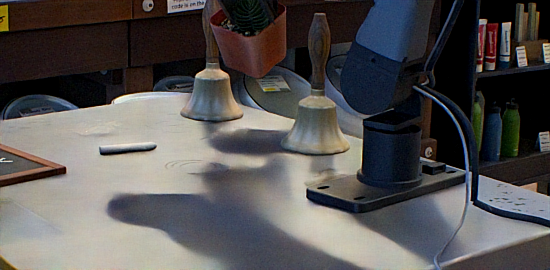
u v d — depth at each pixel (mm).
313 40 1371
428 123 3780
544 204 1214
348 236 1106
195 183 1265
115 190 1237
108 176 1287
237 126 1513
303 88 3512
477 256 1067
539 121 4365
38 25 2801
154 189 1242
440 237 1107
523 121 4428
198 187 1251
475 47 3817
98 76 3067
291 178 1288
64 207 1180
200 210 1175
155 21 3019
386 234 1113
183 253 1056
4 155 1343
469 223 1149
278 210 1179
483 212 1184
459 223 1135
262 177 1290
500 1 4379
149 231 1112
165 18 3035
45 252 1054
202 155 1374
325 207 1190
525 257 1115
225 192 1235
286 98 3599
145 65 3062
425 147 3748
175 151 1390
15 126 1502
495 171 4075
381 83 1195
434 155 3785
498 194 1245
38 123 1518
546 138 4252
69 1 2834
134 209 1176
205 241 1087
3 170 1284
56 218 1146
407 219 1157
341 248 1073
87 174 1293
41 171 1274
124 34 2974
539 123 4367
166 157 1364
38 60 2846
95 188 1243
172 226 1127
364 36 1189
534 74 4340
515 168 4142
